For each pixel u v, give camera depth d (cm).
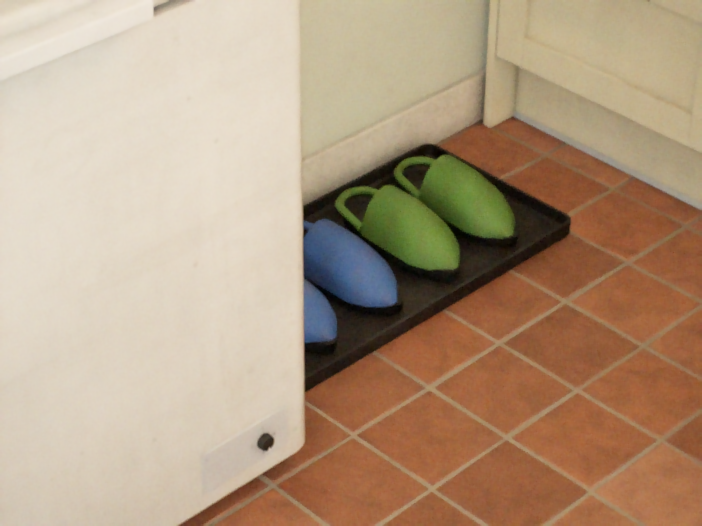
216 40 199.0
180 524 239.5
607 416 258.4
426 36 306.5
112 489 220.1
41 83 183.5
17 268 192.4
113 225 200.1
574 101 314.8
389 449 252.2
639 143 307.3
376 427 256.1
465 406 260.2
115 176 196.9
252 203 215.5
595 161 315.3
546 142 320.7
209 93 201.9
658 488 245.9
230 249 216.3
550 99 319.1
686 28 281.6
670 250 293.2
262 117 210.0
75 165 191.9
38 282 195.5
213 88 202.0
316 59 288.6
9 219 188.5
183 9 193.3
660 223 299.4
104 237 199.9
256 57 204.8
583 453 251.8
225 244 215.2
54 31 178.2
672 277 287.0
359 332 273.4
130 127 195.3
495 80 318.9
